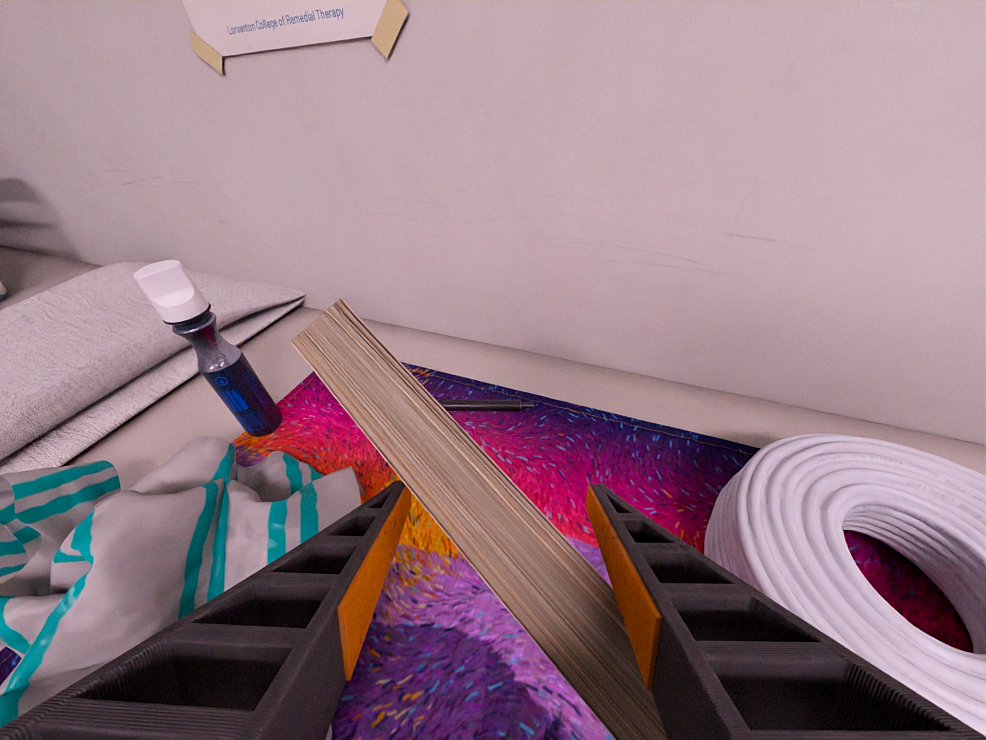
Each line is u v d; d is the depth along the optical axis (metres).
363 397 0.112
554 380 0.361
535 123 0.261
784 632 0.062
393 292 0.425
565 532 0.245
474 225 0.331
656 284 0.300
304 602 0.071
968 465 0.262
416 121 0.293
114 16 0.339
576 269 0.319
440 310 0.414
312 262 0.447
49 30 0.380
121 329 0.455
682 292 0.296
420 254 0.375
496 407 0.326
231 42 0.308
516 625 0.206
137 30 0.339
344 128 0.321
